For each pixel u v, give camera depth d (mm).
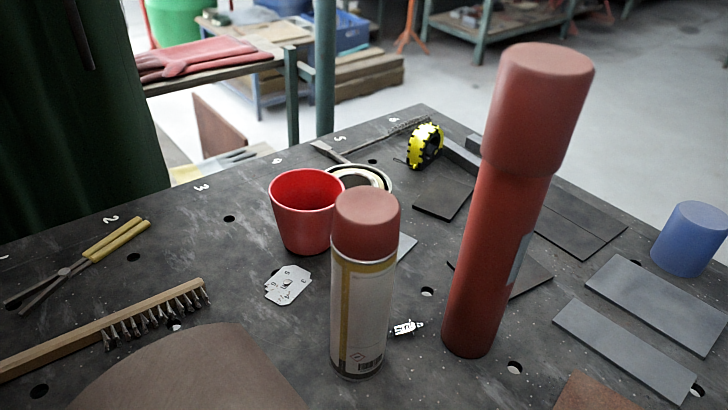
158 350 510
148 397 469
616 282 689
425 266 704
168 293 609
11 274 653
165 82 1040
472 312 531
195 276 666
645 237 782
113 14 788
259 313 621
